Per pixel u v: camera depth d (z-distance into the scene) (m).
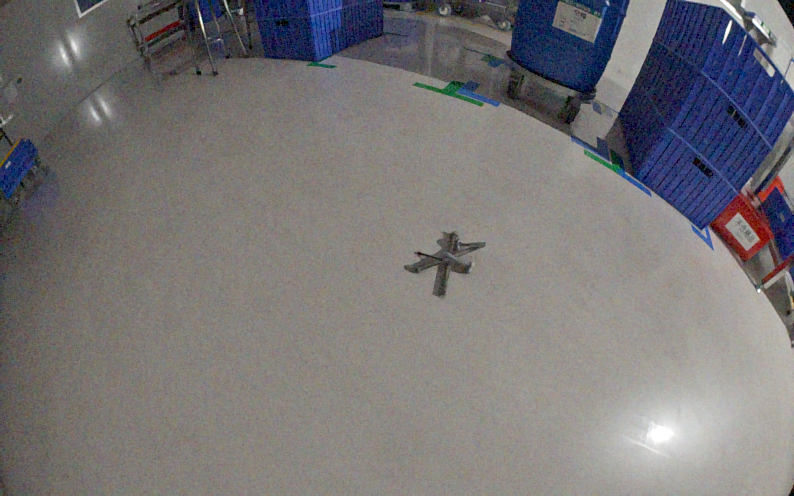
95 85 2.091
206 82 1.052
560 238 0.517
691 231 0.540
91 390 0.325
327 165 0.631
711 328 0.367
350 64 0.998
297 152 0.663
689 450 0.232
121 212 0.587
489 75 0.962
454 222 0.537
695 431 0.250
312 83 0.899
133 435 0.300
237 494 0.280
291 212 0.555
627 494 0.233
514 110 0.798
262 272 0.481
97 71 1.988
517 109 0.805
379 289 0.463
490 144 0.680
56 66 1.255
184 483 0.274
